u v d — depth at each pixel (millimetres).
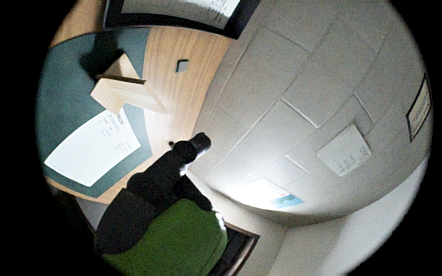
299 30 246
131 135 244
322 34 215
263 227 860
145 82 91
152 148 392
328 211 496
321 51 246
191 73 326
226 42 341
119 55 104
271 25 278
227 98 487
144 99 120
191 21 173
